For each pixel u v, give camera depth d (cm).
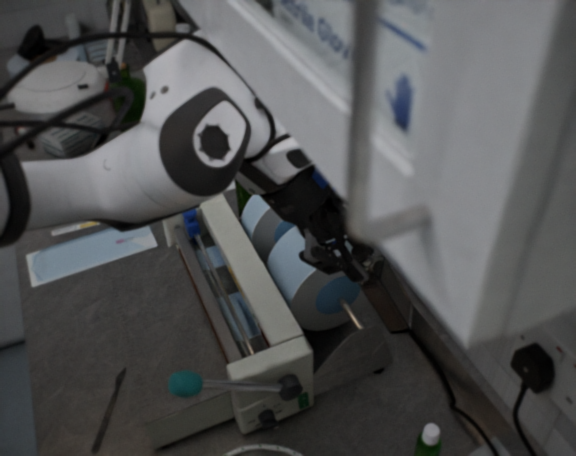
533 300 24.3
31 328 103.9
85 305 107.7
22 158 146.0
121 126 59.6
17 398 196.9
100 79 125.9
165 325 92.9
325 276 88.9
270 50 36.5
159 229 123.4
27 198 45.0
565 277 24.2
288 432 87.0
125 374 95.8
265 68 38.5
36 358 98.9
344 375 90.7
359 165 20.6
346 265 68.1
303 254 65.1
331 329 101.5
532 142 18.1
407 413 88.7
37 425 89.2
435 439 77.0
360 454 84.0
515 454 81.2
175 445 86.0
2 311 194.7
